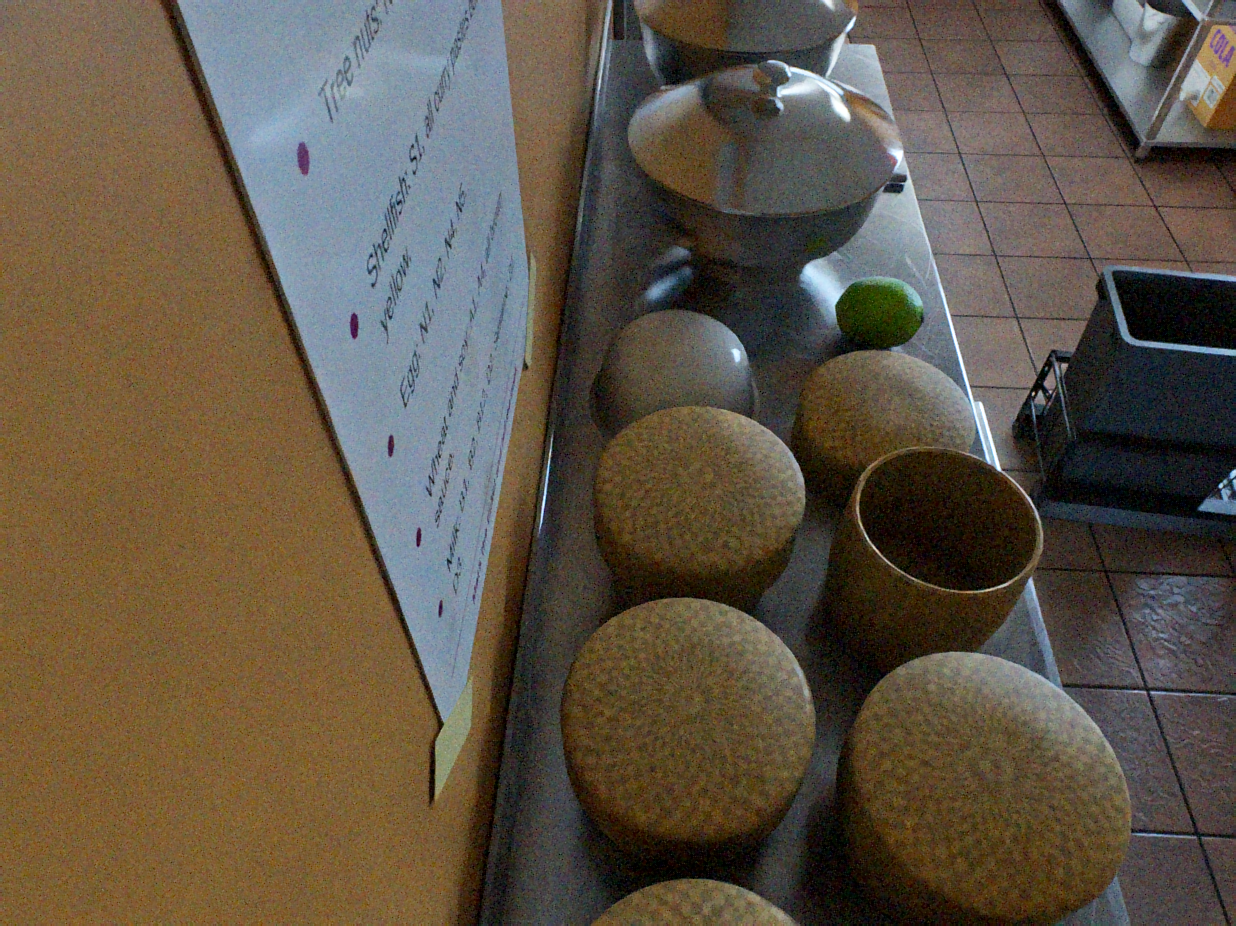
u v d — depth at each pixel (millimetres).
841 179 554
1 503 83
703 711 343
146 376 105
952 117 3425
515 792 406
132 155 101
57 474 90
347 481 177
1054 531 2185
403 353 208
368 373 183
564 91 534
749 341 611
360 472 181
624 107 811
